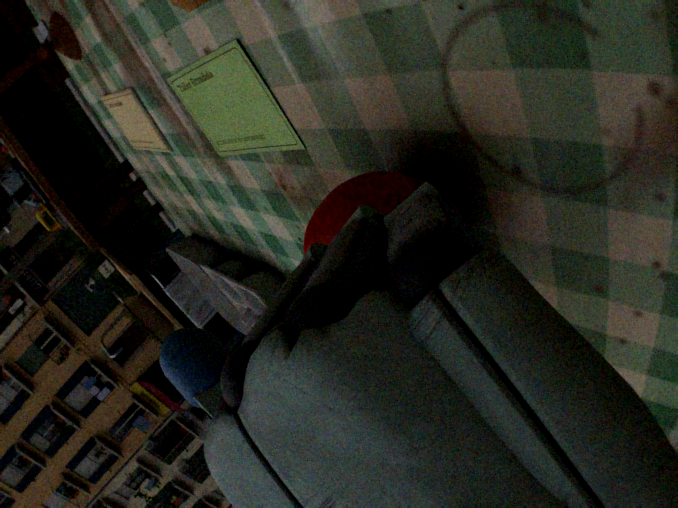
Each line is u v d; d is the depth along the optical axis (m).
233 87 0.224
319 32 0.158
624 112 0.102
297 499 0.056
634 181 0.114
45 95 3.243
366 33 0.144
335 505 0.052
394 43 0.140
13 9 1.261
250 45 0.189
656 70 0.087
